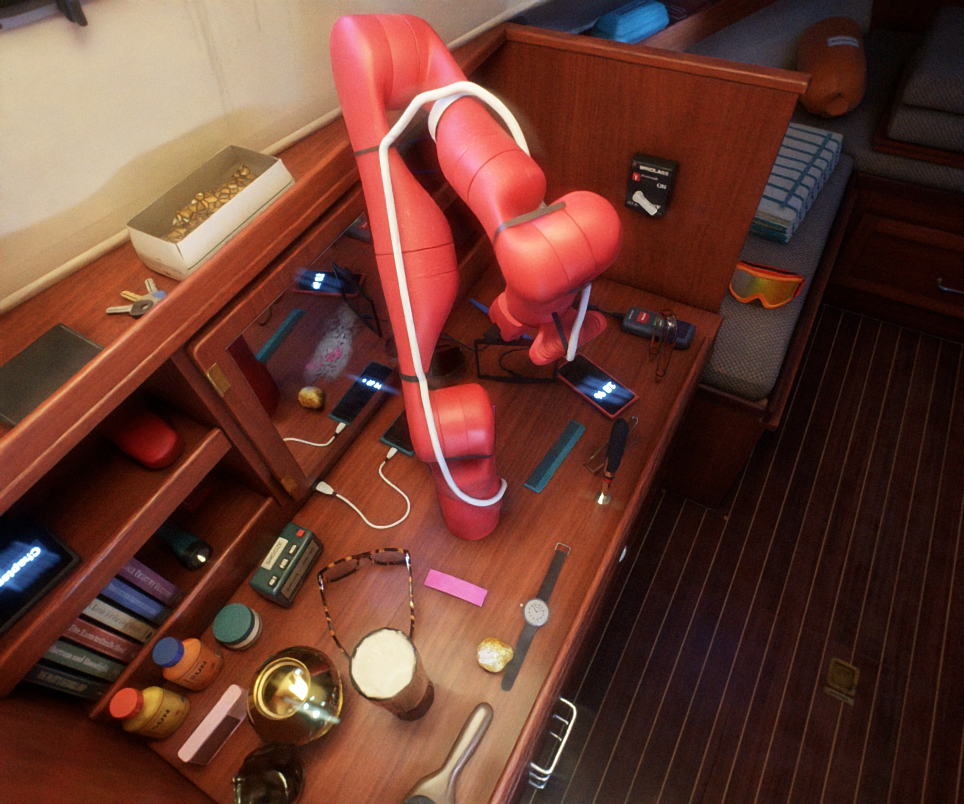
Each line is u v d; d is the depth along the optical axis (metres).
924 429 1.927
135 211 0.729
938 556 1.691
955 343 2.114
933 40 1.756
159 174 0.722
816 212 1.685
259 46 0.713
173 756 0.832
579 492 1.020
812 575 1.686
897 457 1.877
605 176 1.125
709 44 1.910
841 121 1.926
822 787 1.403
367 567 0.970
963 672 1.519
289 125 0.821
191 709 0.865
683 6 1.557
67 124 0.609
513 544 0.975
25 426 0.546
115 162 0.672
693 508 1.829
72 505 0.777
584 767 1.461
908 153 1.789
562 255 0.483
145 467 0.803
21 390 0.593
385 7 0.816
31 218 0.642
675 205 1.096
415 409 0.730
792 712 1.496
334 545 0.996
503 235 0.495
